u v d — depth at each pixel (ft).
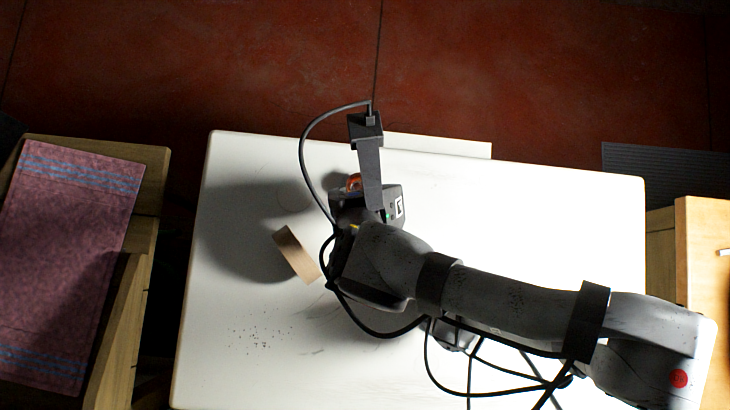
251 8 5.719
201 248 2.475
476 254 2.566
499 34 5.880
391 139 2.700
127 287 2.234
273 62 5.621
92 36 5.529
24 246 2.368
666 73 5.952
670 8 6.080
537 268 2.575
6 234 2.372
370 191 1.857
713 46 6.070
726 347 2.472
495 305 1.057
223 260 2.472
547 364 2.493
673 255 2.682
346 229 1.536
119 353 2.178
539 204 2.636
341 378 2.413
